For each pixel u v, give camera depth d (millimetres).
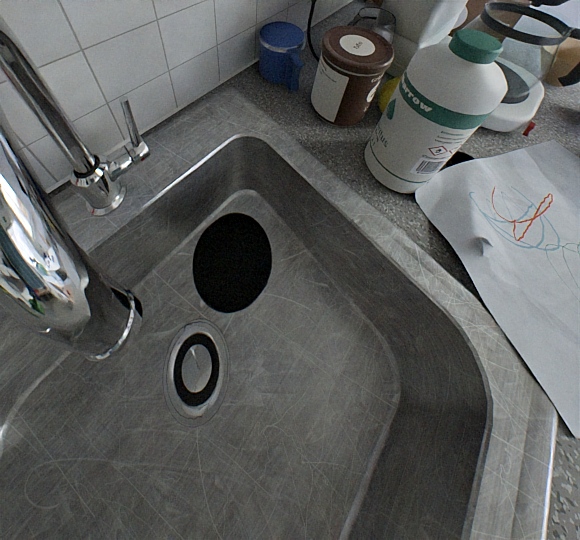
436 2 433
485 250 305
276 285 422
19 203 80
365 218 347
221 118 473
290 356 364
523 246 323
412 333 327
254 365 358
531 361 249
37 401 337
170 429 320
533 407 231
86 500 286
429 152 309
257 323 389
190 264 444
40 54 290
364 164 407
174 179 389
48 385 346
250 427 320
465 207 340
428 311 296
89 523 276
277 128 454
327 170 396
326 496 286
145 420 325
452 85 260
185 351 368
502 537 188
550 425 223
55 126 259
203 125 462
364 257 349
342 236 370
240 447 310
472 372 257
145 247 399
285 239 470
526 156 414
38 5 268
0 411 319
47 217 85
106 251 343
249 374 352
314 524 275
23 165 85
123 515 279
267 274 428
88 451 309
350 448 309
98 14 312
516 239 328
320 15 716
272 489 290
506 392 237
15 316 80
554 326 270
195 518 278
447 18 500
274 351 368
